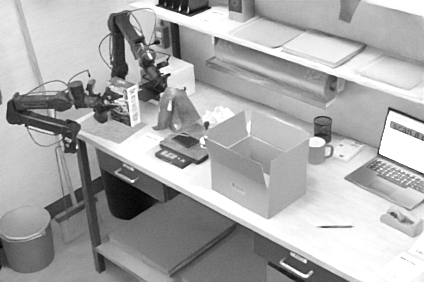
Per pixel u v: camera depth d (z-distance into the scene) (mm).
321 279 2669
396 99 3051
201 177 3094
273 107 3585
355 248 2652
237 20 3308
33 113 3285
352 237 2706
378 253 2622
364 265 2572
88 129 3490
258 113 3000
